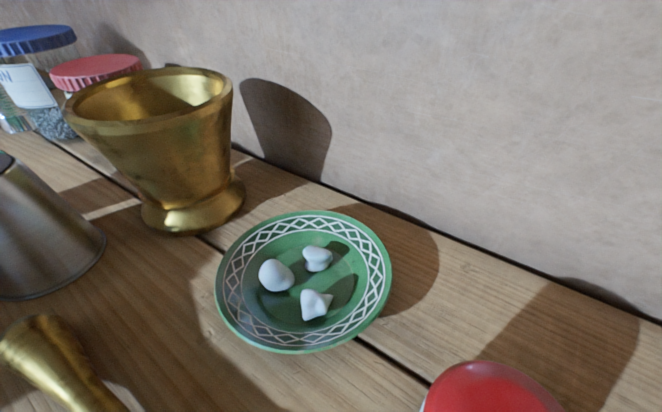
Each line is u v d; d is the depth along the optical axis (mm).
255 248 257
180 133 223
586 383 190
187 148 236
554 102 191
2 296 240
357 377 194
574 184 209
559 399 183
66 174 372
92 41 497
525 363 199
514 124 210
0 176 209
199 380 195
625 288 228
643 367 196
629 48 160
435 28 206
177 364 202
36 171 378
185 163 245
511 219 249
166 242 285
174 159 237
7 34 372
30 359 177
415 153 267
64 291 246
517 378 136
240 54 323
